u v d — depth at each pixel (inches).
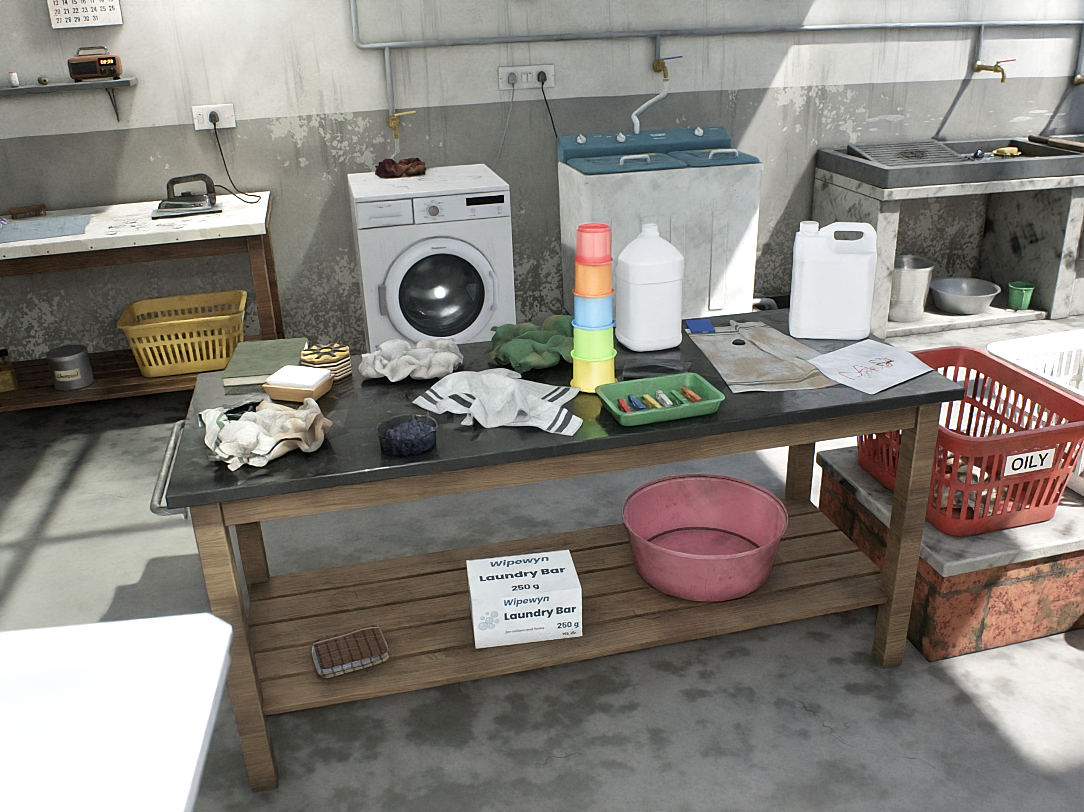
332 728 84.74
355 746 82.57
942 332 175.43
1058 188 173.15
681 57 164.15
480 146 165.33
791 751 80.16
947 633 88.81
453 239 144.99
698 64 168.57
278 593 90.90
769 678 88.94
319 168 160.43
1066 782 75.28
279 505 68.81
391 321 147.49
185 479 67.07
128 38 145.90
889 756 79.07
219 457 67.10
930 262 176.93
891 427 79.02
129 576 108.66
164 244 135.26
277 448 68.51
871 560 98.27
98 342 162.84
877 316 170.32
